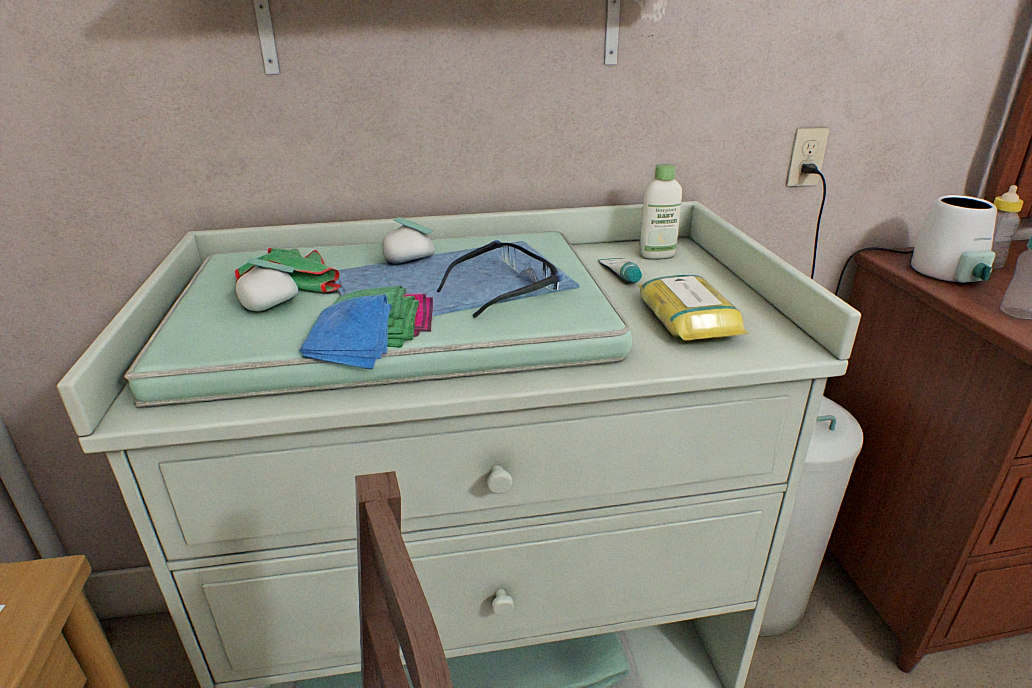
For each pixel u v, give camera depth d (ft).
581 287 3.070
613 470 2.877
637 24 3.629
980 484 3.664
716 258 3.810
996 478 3.558
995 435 3.538
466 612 3.154
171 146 3.513
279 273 2.854
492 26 3.508
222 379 2.467
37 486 4.364
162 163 3.546
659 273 3.642
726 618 3.958
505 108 3.725
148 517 2.596
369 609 1.877
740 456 2.971
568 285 3.058
